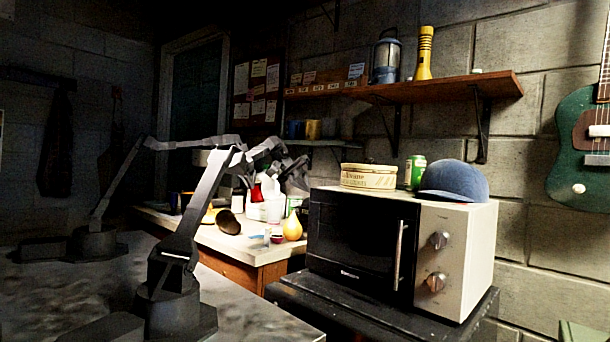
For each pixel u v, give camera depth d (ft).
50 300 2.363
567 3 3.037
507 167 3.315
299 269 3.595
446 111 3.740
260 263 3.074
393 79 3.580
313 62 5.146
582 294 2.915
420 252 2.440
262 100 5.893
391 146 4.205
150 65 9.196
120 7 8.496
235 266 3.372
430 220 2.394
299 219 4.100
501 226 3.341
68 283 2.662
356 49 4.600
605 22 2.852
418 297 2.443
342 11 4.777
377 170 3.090
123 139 8.425
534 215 3.156
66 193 7.564
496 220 3.046
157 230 4.654
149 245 3.837
